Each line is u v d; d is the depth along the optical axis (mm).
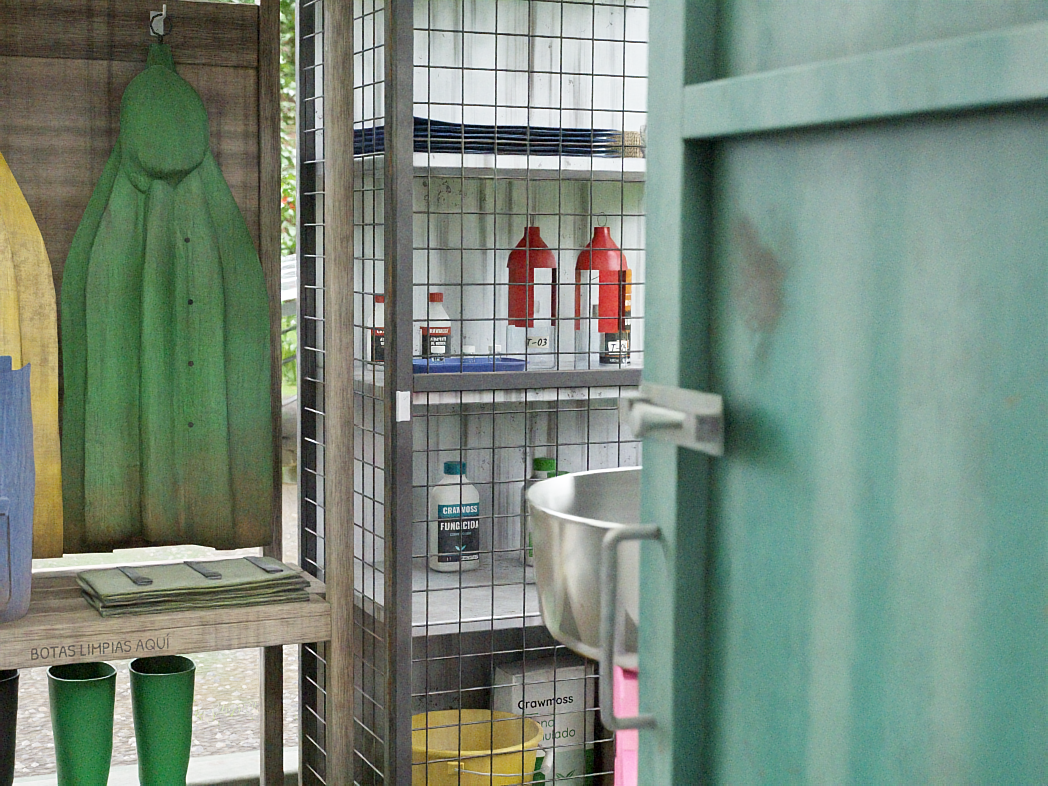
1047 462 967
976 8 1019
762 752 1296
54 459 3101
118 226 3078
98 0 3125
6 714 2903
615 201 3596
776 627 1271
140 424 3109
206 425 3152
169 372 3126
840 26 1165
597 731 3690
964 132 1034
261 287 3202
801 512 1231
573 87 3535
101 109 3152
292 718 4453
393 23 2779
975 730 1038
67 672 3073
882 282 1123
